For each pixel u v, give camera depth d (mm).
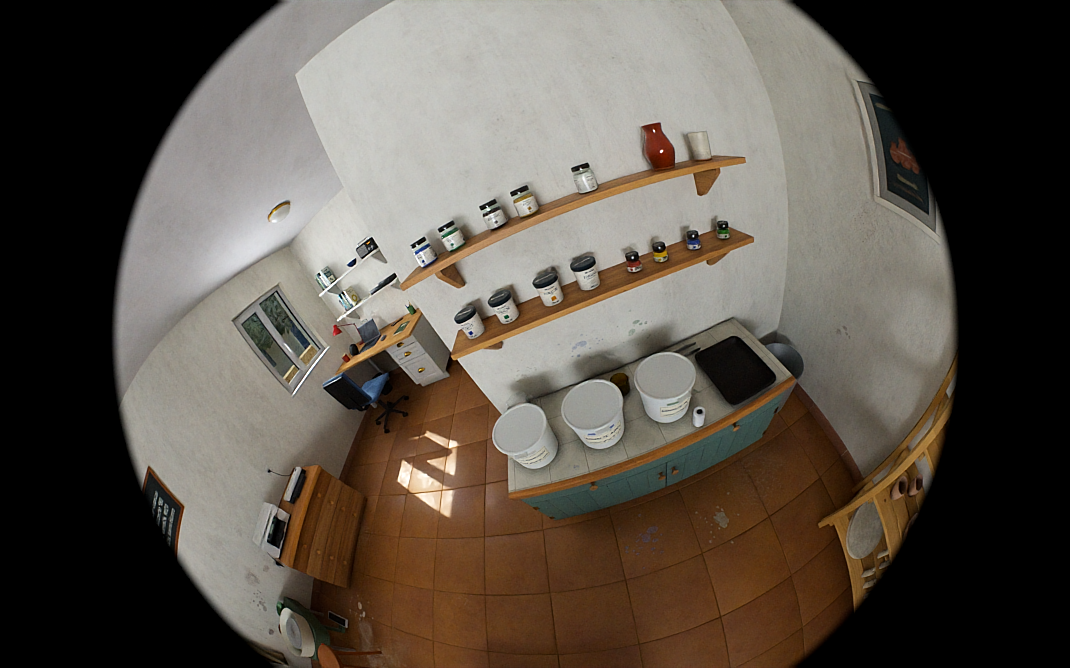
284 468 1457
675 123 603
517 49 452
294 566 718
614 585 834
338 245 2387
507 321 872
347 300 2610
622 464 816
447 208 745
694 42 372
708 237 800
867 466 374
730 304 1044
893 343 286
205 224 484
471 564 1150
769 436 1023
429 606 921
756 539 666
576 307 801
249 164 526
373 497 1809
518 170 699
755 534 690
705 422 786
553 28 402
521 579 1007
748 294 1018
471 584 1034
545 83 534
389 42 352
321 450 1994
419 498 1680
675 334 1115
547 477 894
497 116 591
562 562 1032
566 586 909
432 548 1295
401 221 746
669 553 858
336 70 358
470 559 1180
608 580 868
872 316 407
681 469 981
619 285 783
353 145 561
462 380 2719
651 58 456
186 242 378
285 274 2150
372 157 603
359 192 661
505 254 855
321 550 1029
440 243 808
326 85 384
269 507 935
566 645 612
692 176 714
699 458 945
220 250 831
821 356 810
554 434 1041
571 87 544
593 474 832
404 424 2506
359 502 1661
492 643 680
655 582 765
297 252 2307
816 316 801
